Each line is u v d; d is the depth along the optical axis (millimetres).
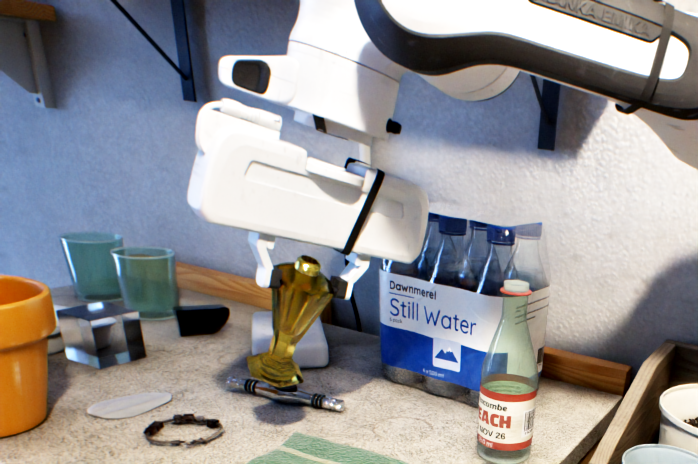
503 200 902
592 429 795
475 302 749
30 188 1239
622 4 426
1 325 571
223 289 1101
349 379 848
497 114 861
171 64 973
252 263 1108
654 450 662
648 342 904
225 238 1112
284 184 539
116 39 1040
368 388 828
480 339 764
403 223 622
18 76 1086
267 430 698
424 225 633
